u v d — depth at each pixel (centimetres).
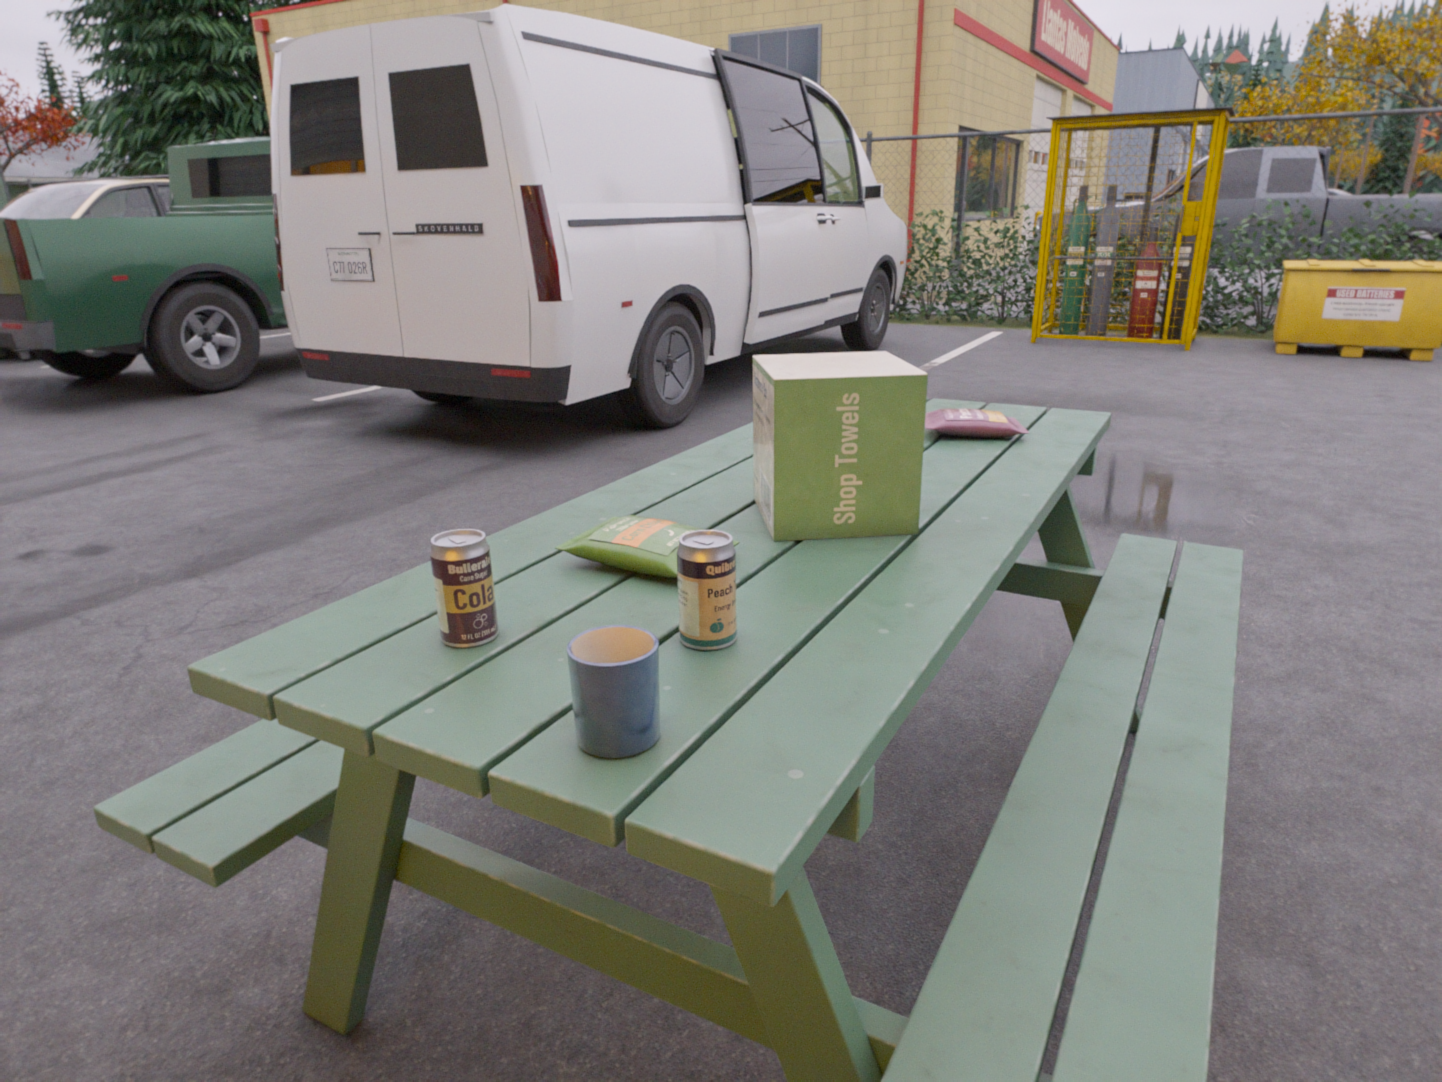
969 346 819.4
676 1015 143.9
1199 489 402.2
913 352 791.7
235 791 128.3
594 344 450.2
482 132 407.6
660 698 92.7
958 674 247.1
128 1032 142.5
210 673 99.4
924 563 126.5
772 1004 93.0
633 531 126.4
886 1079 84.4
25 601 304.6
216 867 114.3
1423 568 312.5
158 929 163.1
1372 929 158.6
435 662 100.9
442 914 165.5
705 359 557.0
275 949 158.2
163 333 619.0
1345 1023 140.6
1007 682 242.5
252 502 406.2
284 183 476.8
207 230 628.0
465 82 405.1
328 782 130.0
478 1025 142.7
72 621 288.8
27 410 611.4
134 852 183.0
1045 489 158.4
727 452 186.0
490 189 413.6
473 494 412.4
